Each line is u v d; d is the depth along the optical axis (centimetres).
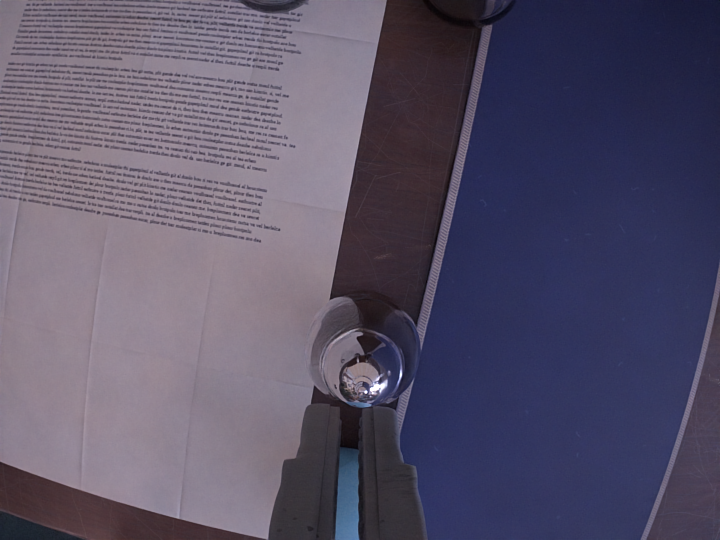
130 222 28.4
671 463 28.7
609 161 28.1
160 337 28.6
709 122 28.0
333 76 28.2
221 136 28.3
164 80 28.1
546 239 28.2
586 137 28.0
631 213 28.2
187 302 28.6
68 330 28.6
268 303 28.6
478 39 28.2
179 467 28.9
